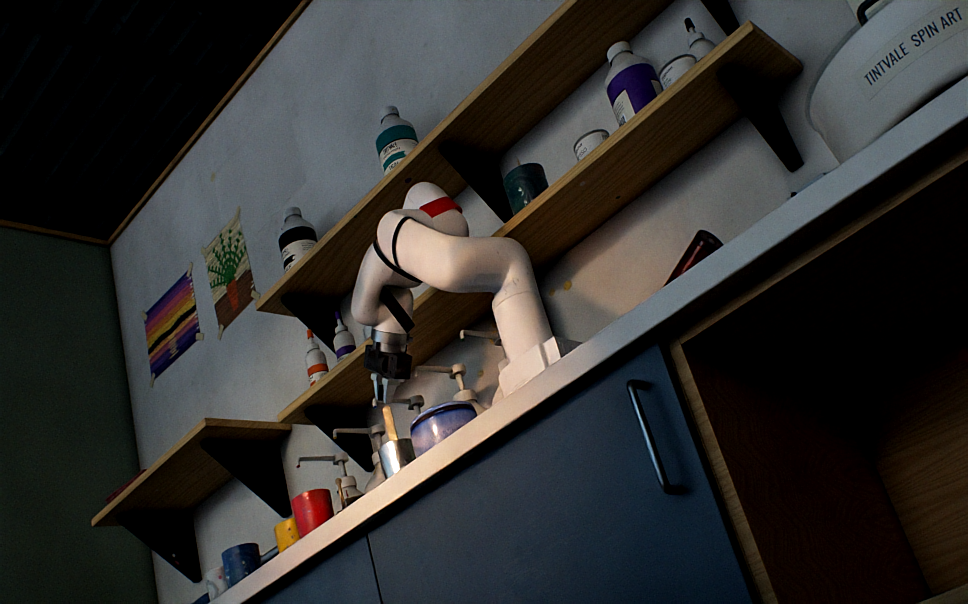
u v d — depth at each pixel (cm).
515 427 133.9
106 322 325.8
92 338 319.0
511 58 189.9
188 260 303.2
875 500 145.9
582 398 127.6
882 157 100.8
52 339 308.1
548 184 205.9
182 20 481.0
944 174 101.2
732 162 176.5
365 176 248.0
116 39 409.0
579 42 190.6
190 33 484.5
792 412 137.5
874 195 104.8
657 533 117.8
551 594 127.7
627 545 120.5
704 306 117.1
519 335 147.0
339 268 235.6
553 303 201.5
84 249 332.6
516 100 200.3
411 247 154.2
